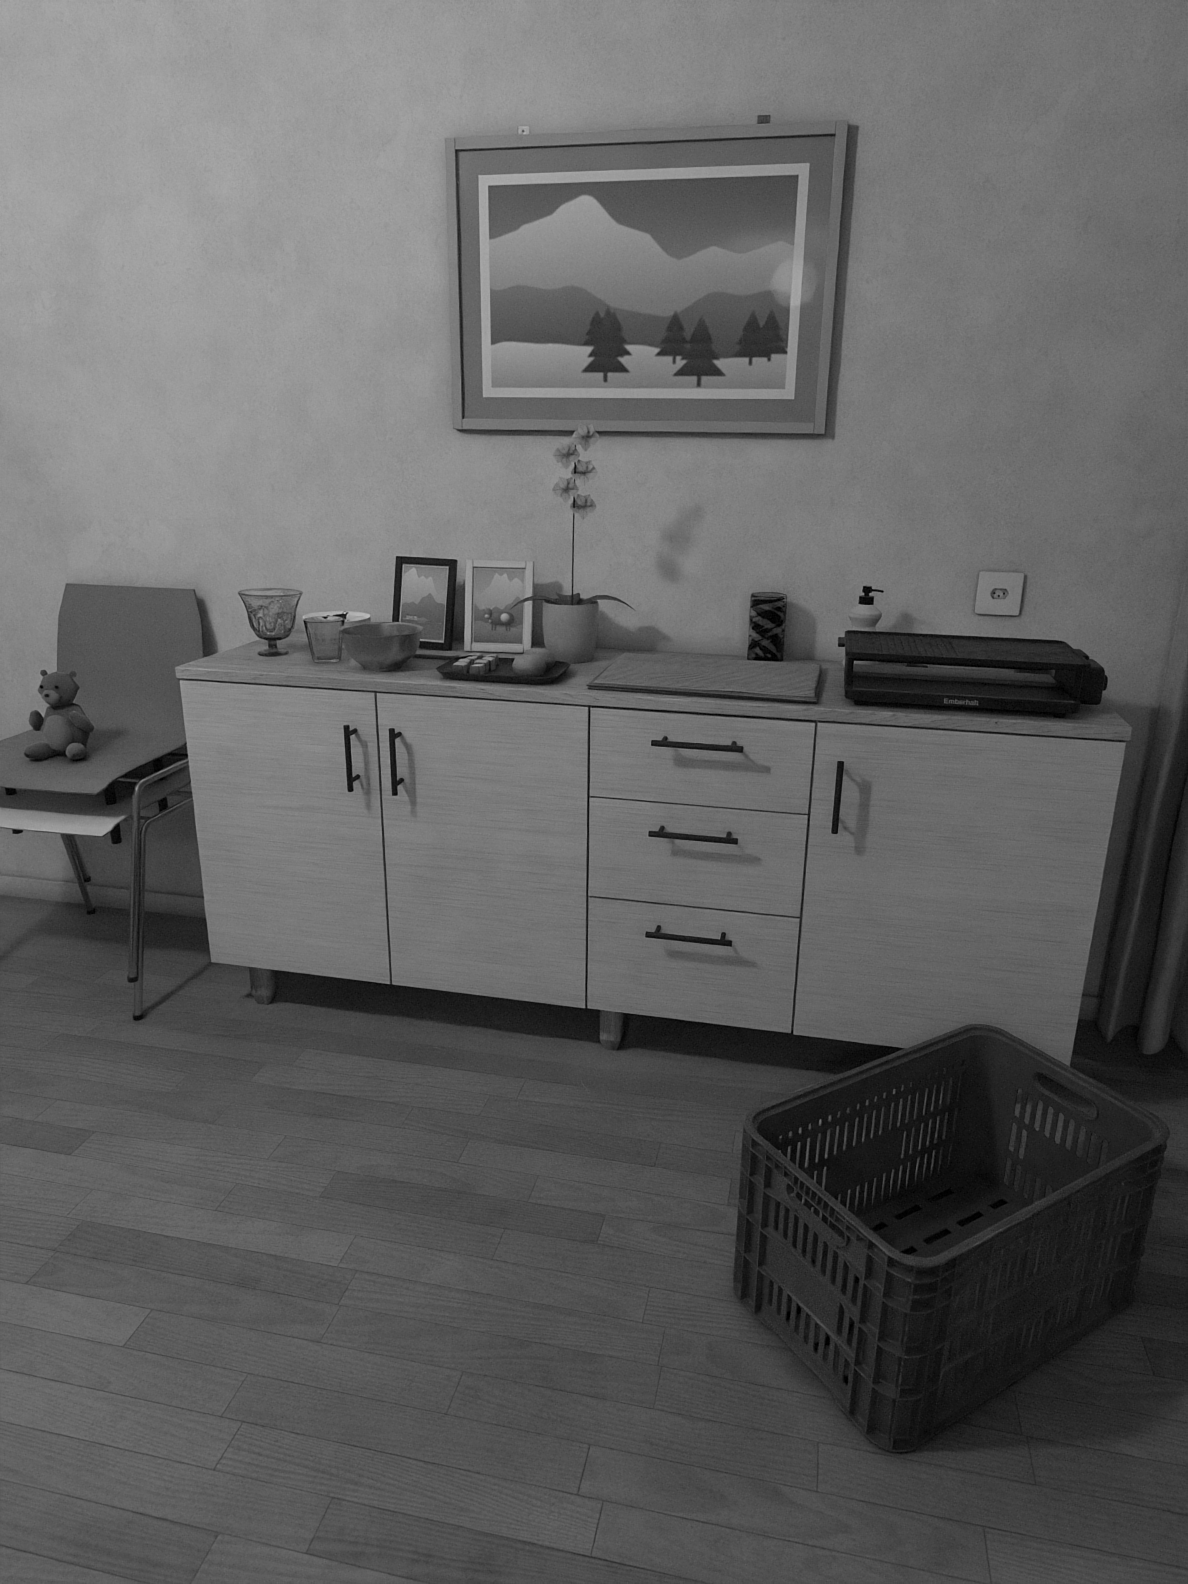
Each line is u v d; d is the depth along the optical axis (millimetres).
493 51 2063
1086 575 2120
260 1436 1362
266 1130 1965
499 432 2283
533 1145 1934
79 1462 1324
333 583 2470
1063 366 2018
